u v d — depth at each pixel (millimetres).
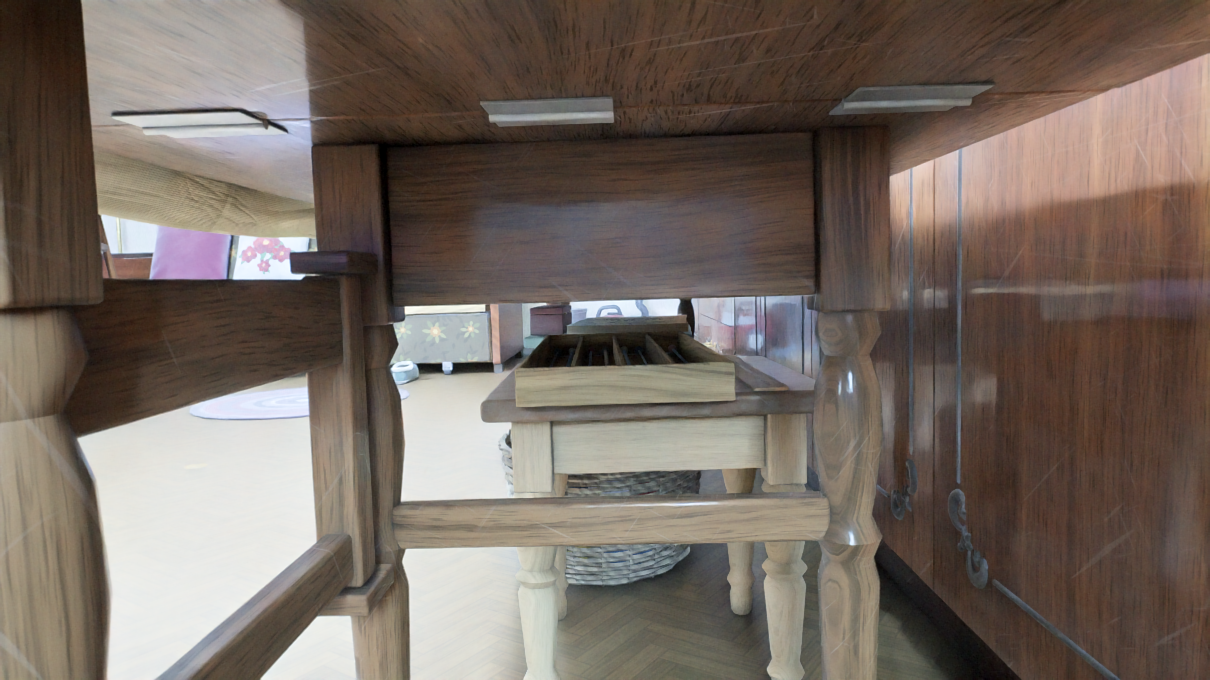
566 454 681
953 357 687
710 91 350
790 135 450
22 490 187
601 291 460
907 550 815
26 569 186
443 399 2737
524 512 472
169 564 1148
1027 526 567
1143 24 271
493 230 459
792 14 250
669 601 963
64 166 197
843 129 439
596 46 277
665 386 603
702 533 471
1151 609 434
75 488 197
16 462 187
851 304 447
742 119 414
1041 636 552
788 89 351
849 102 372
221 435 2173
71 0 201
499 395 670
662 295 459
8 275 178
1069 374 508
